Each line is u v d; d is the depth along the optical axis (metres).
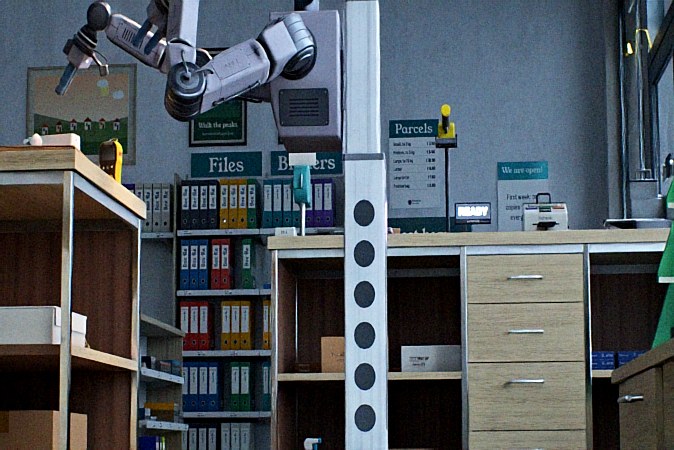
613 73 11.002
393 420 5.930
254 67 3.496
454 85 11.374
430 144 11.335
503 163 11.259
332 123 3.691
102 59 11.699
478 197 11.260
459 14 11.431
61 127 11.664
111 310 4.271
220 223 11.080
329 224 10.993
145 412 8.379
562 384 5.240
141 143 11.589
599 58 11.277
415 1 11.479
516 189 11.227
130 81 11.645
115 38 3.942
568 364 5.245
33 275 4.307
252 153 11.470
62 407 3.489
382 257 3.678
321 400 5.970
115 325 4.265
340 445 5.942
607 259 5.735
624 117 10.893
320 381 5.430
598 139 11.210
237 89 3.499
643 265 5.893
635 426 3.509
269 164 11.461
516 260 5.305
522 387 5.254
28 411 3.783
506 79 11.336
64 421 3.485
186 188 11.140
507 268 5.306
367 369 3.650
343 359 5.441
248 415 10.880
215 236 11.229
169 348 9.641
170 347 9.641
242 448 10.863
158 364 8.982
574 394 5.232
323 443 5.950
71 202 3.544
